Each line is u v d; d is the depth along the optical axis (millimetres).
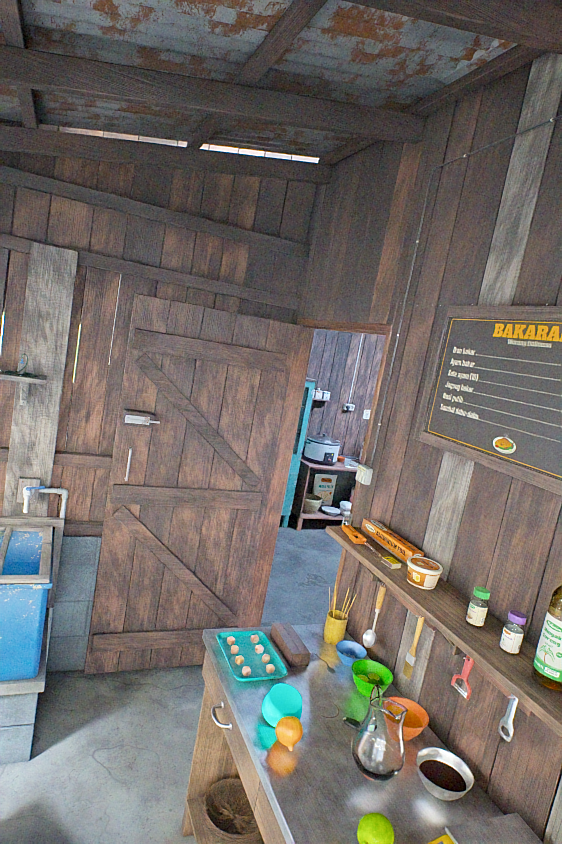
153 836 2022
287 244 2845
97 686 2774
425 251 1952
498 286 1603
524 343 1472
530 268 1499
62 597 2761
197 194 2684
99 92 1625
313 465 5574
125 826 2042
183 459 2795
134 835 2013
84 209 2512
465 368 1674
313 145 2618
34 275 2422
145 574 2843
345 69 1769
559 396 1352
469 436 1627
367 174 2407
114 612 2820
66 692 2691
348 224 2523
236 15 1464
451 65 1736
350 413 6148
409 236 2053
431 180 1963
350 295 2431
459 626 1382
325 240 2734
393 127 1994
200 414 2763
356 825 1267
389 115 1979
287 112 1841
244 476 2929
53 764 2258
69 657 2839
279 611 3887
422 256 1963
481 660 1246
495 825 1249
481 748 1474
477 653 1262
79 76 1597
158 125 2352
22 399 2479
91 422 2716
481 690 1496
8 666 2118
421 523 1809
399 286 2078
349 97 2017
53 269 2445
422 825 1300
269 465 2994
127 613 2849
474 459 1582
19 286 2478
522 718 1365
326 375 5936
